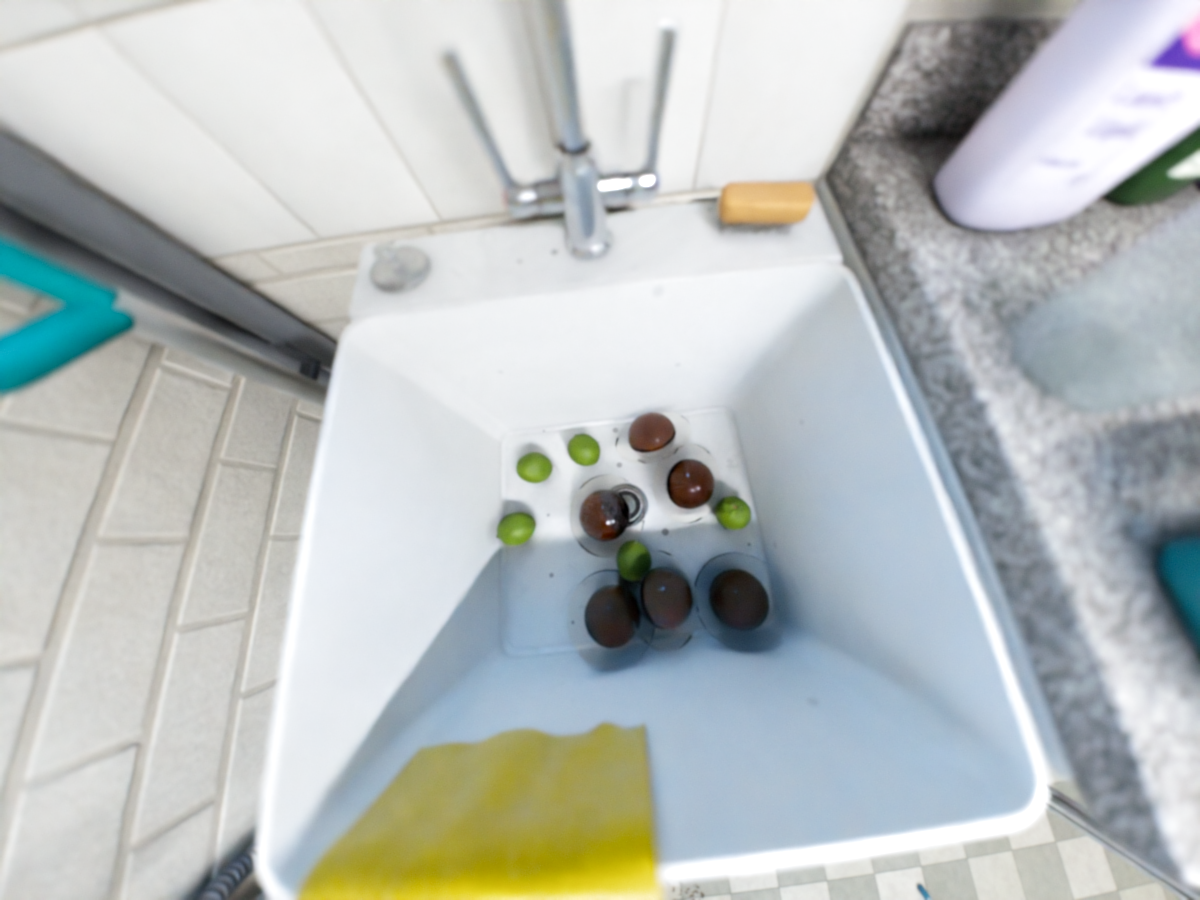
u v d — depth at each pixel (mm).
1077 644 160
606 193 241
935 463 231
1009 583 190
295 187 261
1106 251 225
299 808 192
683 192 310
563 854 171
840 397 301
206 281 294
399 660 287
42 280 178
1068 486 176
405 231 315
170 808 289
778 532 447
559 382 428
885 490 260
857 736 239
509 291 283
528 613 487
